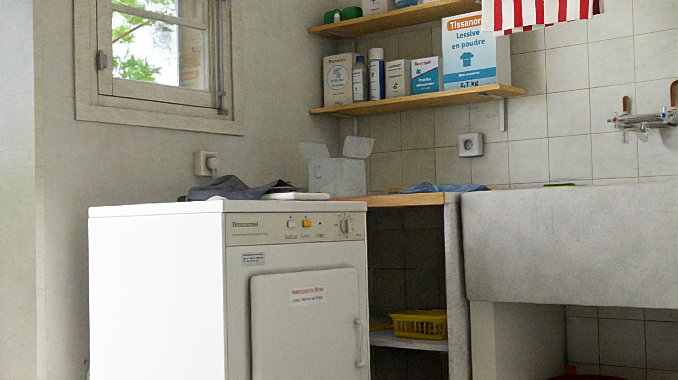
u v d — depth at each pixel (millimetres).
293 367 2255
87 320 2567
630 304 2238
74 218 2547
